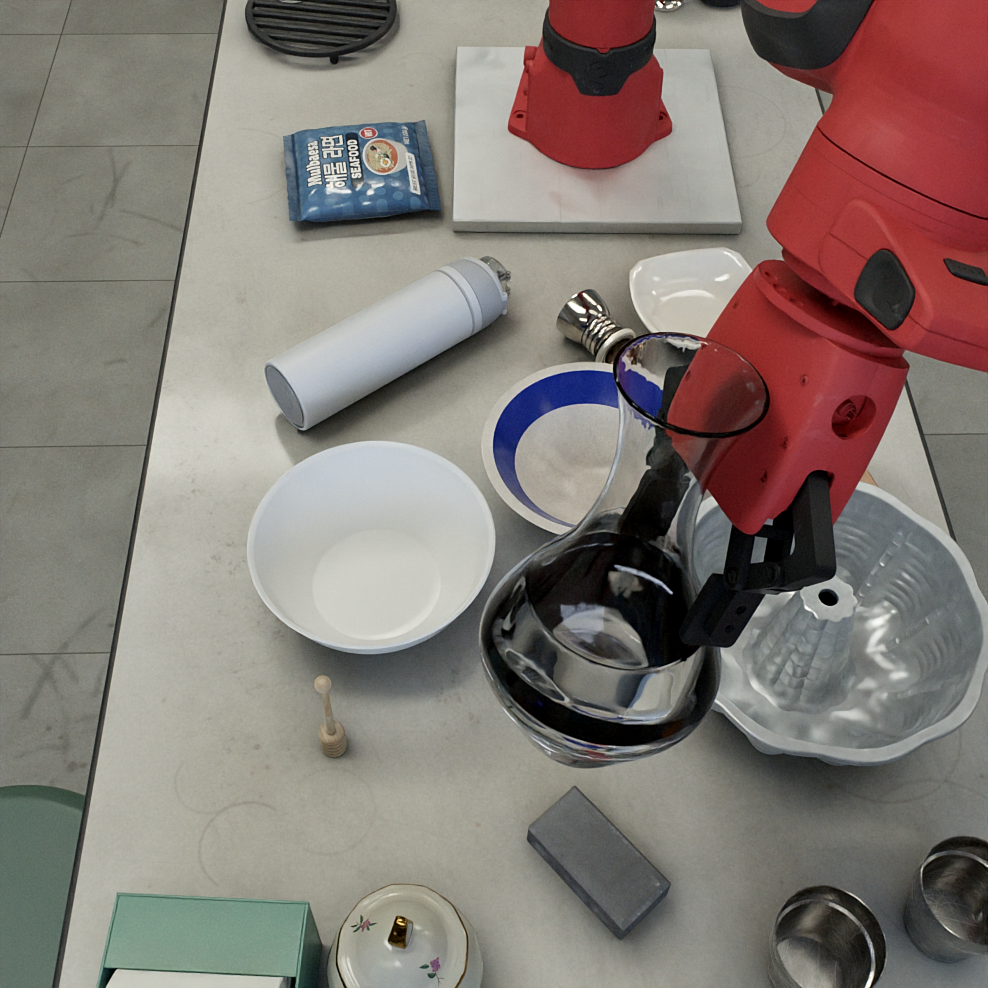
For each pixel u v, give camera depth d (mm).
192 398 1182
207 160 1392
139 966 783
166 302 2318
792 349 534
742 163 1400
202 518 1099
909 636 993
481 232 1326
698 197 1337
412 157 1350
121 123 2633
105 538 2000
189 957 787
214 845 922
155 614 1040
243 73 1489
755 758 969
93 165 2550
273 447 1148
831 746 866
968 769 966
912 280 466
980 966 877
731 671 1000
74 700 1828
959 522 2039
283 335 1233
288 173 1353
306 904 808
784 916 845
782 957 876
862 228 487
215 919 801
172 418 1167
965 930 889
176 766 959
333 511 1067
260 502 1012
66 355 2236
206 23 2855
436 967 783
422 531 1070
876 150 484
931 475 1138
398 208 1317
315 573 1052
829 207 500
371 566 1058
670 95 1444
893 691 981
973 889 887
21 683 1843
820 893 840
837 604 923
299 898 900
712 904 901
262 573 988
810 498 538
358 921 807
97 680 1848
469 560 1027
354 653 1020
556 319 1250
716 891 906
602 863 892
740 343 567
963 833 935
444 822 935
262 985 771
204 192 1359
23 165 2548
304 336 1232
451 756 967
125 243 2412
